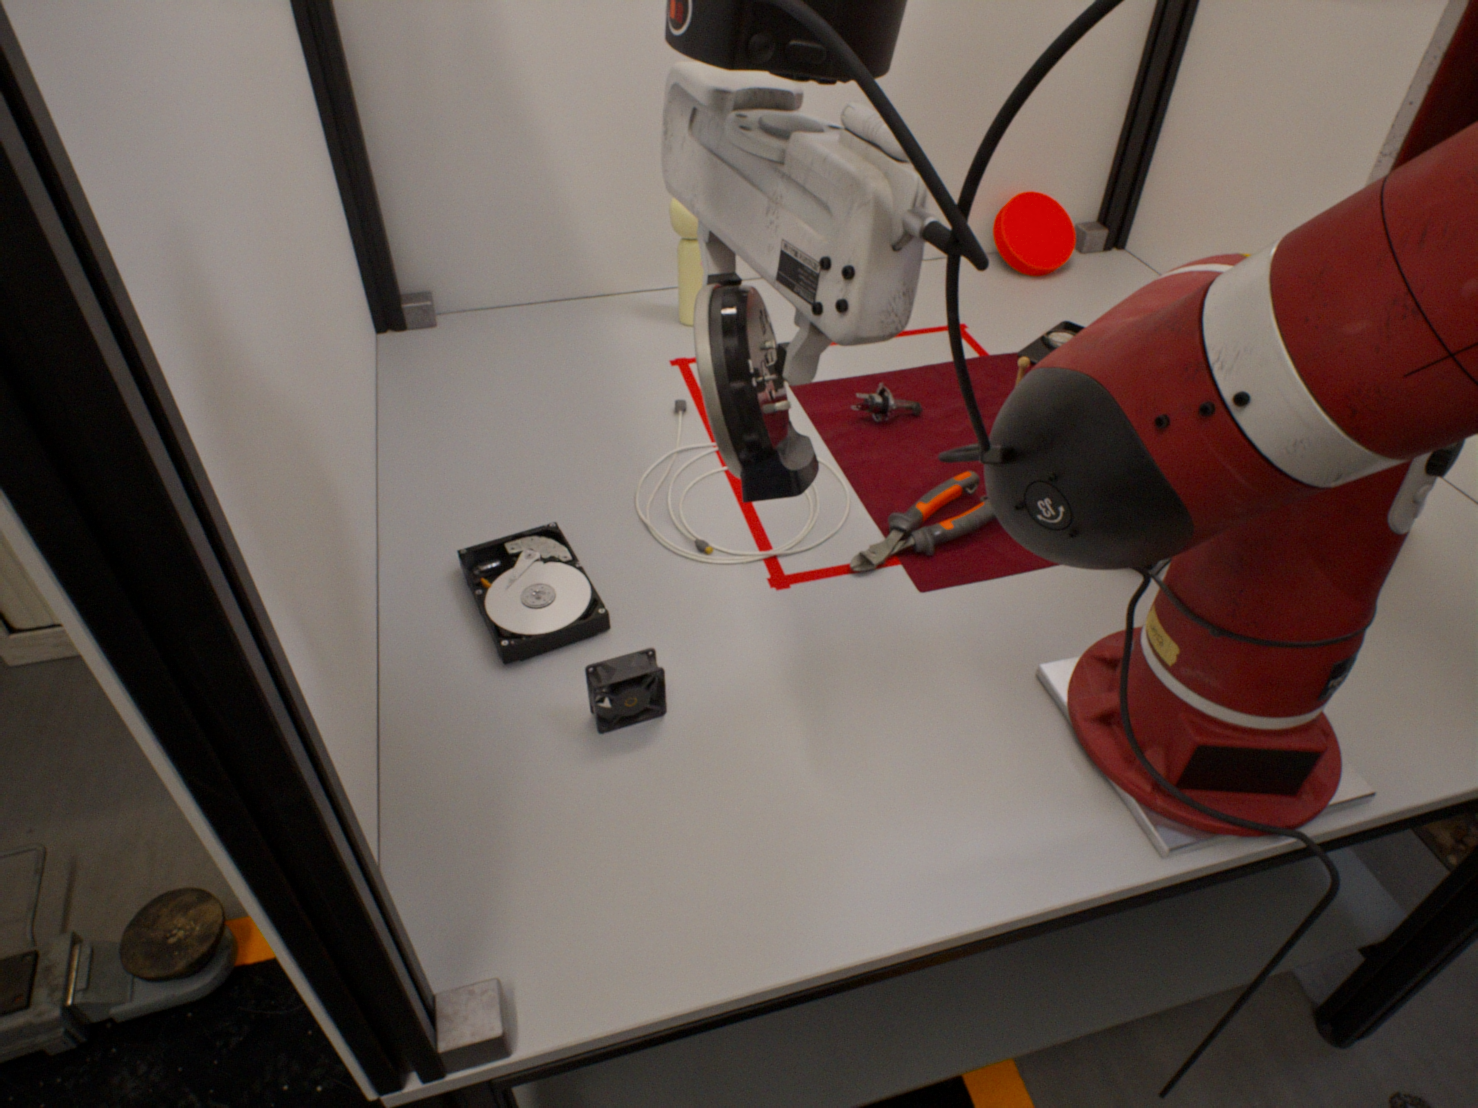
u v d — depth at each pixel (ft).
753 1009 2.188
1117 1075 4.186
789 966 2.094
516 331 4.215
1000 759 2.523
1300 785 2.321
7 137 0.722
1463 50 1.255
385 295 4.101
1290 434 1.245
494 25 3.651
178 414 0.999
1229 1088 4.155
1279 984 4.504
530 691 2.668
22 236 0.750
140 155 1.439
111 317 0.884
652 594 2.972
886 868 2.278
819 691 2.688
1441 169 1.070
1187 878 2.323
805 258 1.426
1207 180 4.370
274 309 2.193
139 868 4.842
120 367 0.864
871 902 2.211
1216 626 2.148
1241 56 4.068
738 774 2.472
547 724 2.583
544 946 2.118
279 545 1.861
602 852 2.295
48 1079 4.094
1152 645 2.355
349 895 1.424
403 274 4.166
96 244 0.859
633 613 2.907
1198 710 2.272
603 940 2.131
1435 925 3.686
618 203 4.227
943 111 4.371
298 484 2.123
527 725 2.579
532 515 3.253
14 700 5.639
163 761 1.148
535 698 2.650
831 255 1.369
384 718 2.588
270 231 2.302
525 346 4.117
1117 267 4.830
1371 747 2.576
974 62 4.264
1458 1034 4.346
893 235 1.310
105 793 5.171
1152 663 2.359
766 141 1.420
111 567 0.967
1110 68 4.462
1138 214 4.855
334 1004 1.610
